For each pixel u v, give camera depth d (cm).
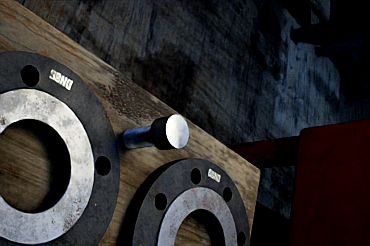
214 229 51.2
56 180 37.1
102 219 38.2
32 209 34.9
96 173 38.5
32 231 32.7
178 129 39.7
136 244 40.7
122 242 41.3
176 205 45.1
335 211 64.6
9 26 35.4
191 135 51.1
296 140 76.6
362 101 320.3
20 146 34.9
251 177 59.3
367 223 60.2
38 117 34.6
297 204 69.7
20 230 32.0
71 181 36.2
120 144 43.0
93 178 38.0
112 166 39.9
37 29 37.5
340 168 67.3
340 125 70.8
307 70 249.0
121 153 43.0
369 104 333.5
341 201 64.7
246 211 57.5
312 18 267.4
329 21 225.7
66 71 37.5
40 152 36.3
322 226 65.0
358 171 64.9
